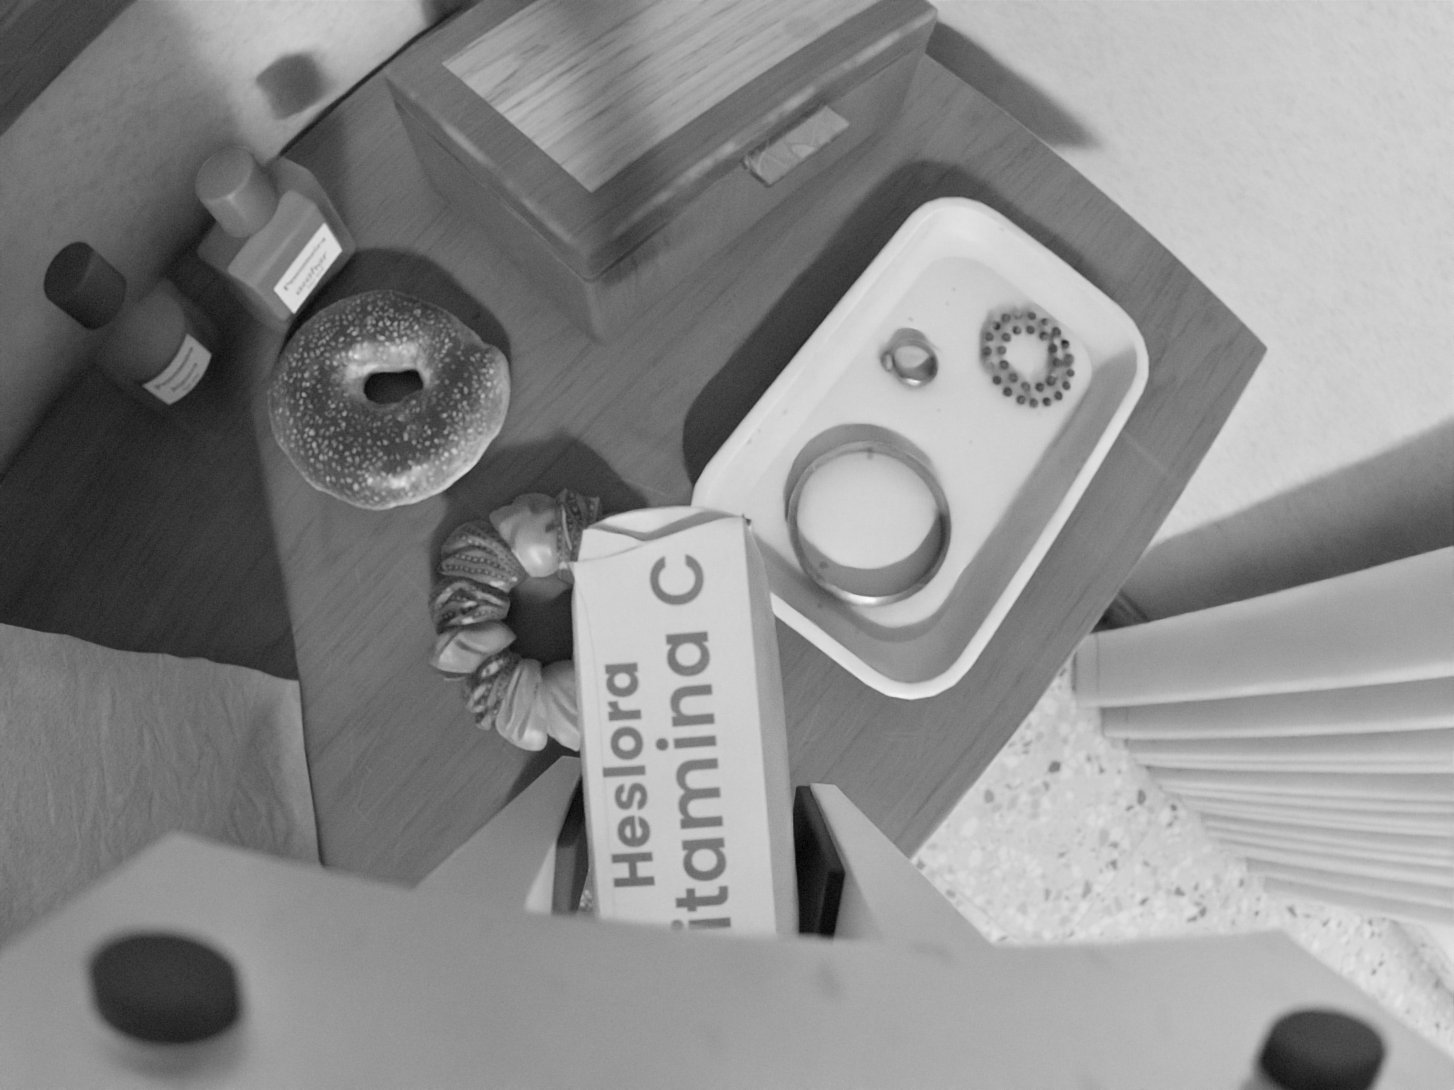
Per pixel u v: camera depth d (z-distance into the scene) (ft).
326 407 1.170
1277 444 2.361
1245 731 2.829
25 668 0.564
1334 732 2.326
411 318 1.212
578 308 1.218
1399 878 2.633
